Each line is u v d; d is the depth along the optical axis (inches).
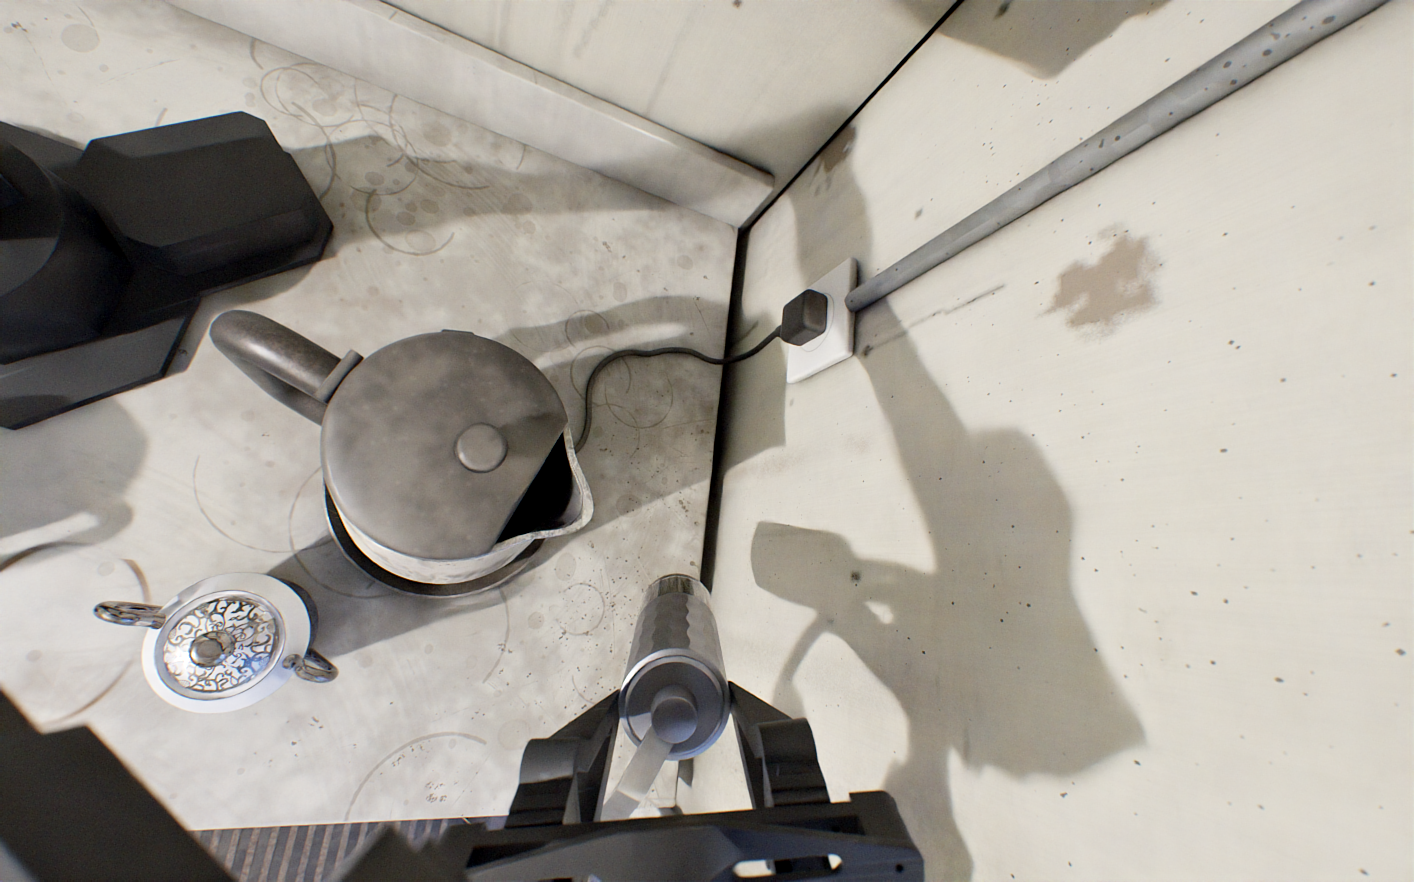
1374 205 7.31
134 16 17.53
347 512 10.23
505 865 6.20
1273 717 7.22
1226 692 7.68
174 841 3.15
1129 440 9.46
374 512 10.31
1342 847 6.48
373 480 10.35
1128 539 9.17
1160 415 9.11
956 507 12.45
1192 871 7.63
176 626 13.15
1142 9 10.79
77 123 16.46
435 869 3.02
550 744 8.02
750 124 20.87
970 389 12.75
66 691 14.29
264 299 17.60
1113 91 11.00
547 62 19.28
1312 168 7.97
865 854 6.35
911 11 16.25
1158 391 9.20
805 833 6.34
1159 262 9.59
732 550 21.81
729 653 20.41
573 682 19.34
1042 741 9.77
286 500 16.91
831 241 19.65
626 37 18.05
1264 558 7.60
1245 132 8.81
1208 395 8.56
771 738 7.96
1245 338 8.28
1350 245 7.44
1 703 3.10
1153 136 9.86
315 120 19.16
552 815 7.17
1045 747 9.71
